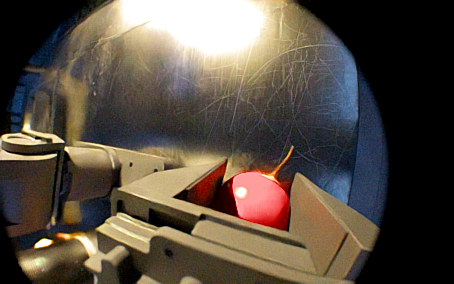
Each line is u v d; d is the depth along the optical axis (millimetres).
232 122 151
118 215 53
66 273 225
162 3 191
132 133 215
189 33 171
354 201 727
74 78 301
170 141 185
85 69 280
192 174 78
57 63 356
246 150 145
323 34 110
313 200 75
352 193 732
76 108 292
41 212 132
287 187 129
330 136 114
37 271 195
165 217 53
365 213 698
